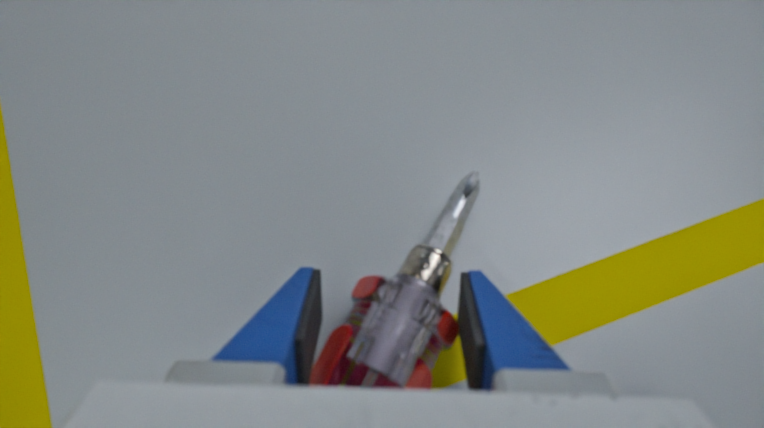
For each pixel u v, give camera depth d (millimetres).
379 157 182
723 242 173
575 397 84
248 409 82
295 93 191
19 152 182
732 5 206
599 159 183
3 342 160
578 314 164
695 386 157
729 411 155
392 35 200
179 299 165
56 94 190
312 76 193
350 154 183
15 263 168
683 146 185
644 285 168
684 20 203
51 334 161
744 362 160
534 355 113
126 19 201
